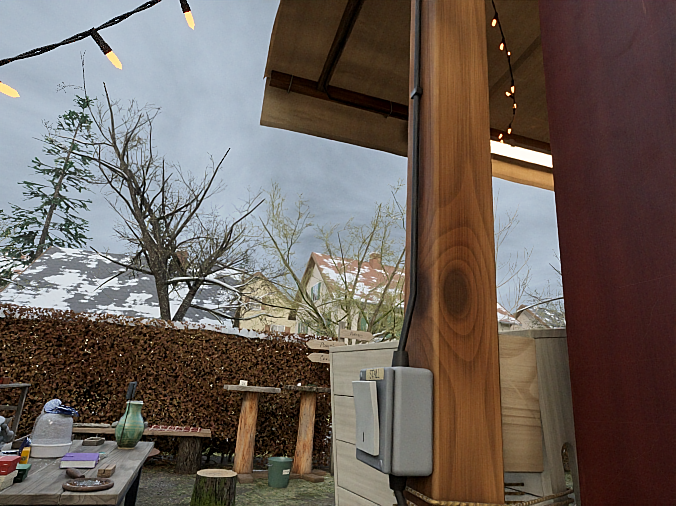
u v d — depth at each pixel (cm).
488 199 42.5
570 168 37.8
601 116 35.4
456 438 35.1
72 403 512.4
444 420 35.2
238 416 583.0
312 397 538.2
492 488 34.9
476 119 44.7
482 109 45.4
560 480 41.5
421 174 44.3
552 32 42.7
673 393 26.9
